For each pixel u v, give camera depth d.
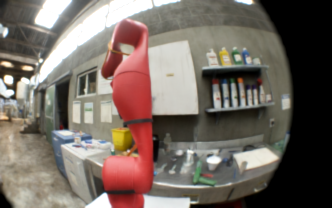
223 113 0.763
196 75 0.934
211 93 0.845
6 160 0.808
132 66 0.234
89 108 1.718
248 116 0.590
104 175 0.170
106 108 1.507
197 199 0.322
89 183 0.822
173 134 1.013
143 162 0.178
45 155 2.034
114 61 0.461
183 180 0.441
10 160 0.928
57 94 2.863
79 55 2.122
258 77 0.480
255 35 0.438
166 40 1.118
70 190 1.059
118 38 0.310
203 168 0.507
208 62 0.793
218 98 0.699
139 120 0.200
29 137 3.013
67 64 2.445
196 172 0.450
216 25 0.769
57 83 2.734
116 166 0.183
